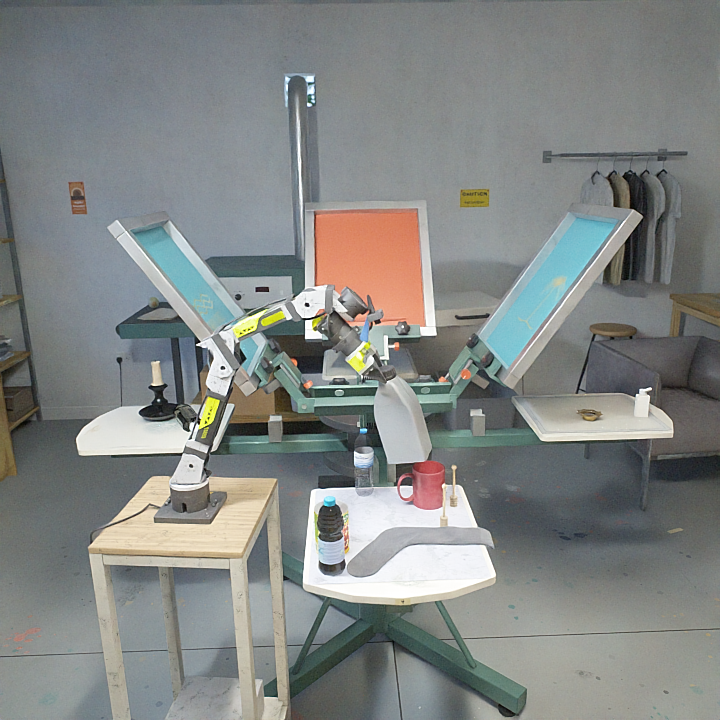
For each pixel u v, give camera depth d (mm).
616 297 4679
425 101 4288
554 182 4453
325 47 4182
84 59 4152
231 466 3933
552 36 4212
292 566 2745
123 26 4110
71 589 2777
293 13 4124
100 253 4473
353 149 4352
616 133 4383
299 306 1458
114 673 1572
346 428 2071
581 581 2768
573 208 2279
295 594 2716
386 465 2025
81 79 4182
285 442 2227
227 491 1737
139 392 4742
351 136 4330
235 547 1473
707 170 4468
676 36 4237
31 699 2191
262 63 4194
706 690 2177
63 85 4187
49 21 4088
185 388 4746
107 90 4204
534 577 2801
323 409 1797
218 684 1903
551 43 4222
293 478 3761
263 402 4136
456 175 4419
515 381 1961
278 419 2253
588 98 4318
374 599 1302
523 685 2212
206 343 1497
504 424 4133
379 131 4327
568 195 4479
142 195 4382
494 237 4537
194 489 1586
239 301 3801
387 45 4192
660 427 2124
